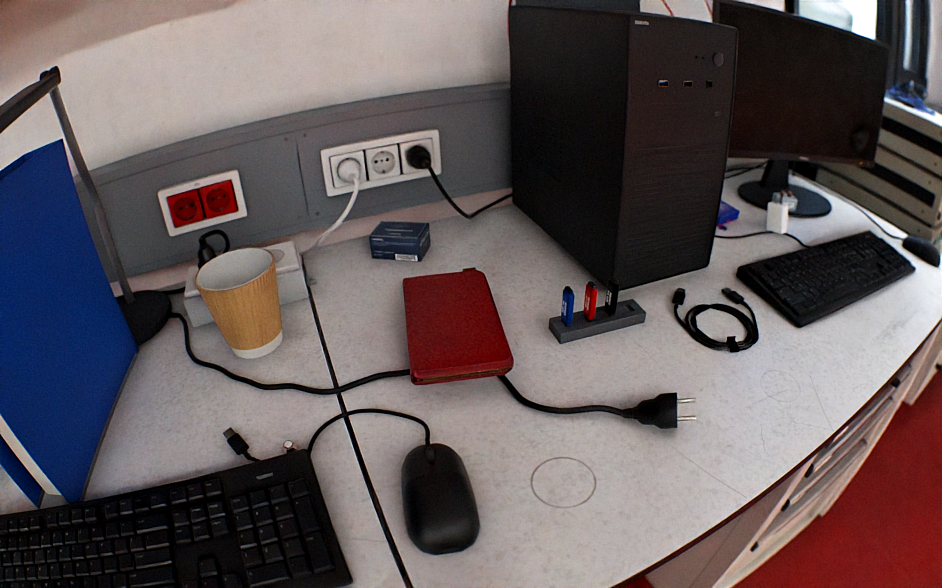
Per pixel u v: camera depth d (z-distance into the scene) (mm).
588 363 564
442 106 803
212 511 370
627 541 368
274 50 710
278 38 703
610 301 601
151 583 301
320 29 722
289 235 881
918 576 829
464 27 812
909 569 868
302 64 741
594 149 617
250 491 398
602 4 632
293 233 813
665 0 919
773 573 1042
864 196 1069
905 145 886
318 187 790
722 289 665
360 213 844
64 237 437
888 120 914
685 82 538
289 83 749
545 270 739
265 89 737
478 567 359
